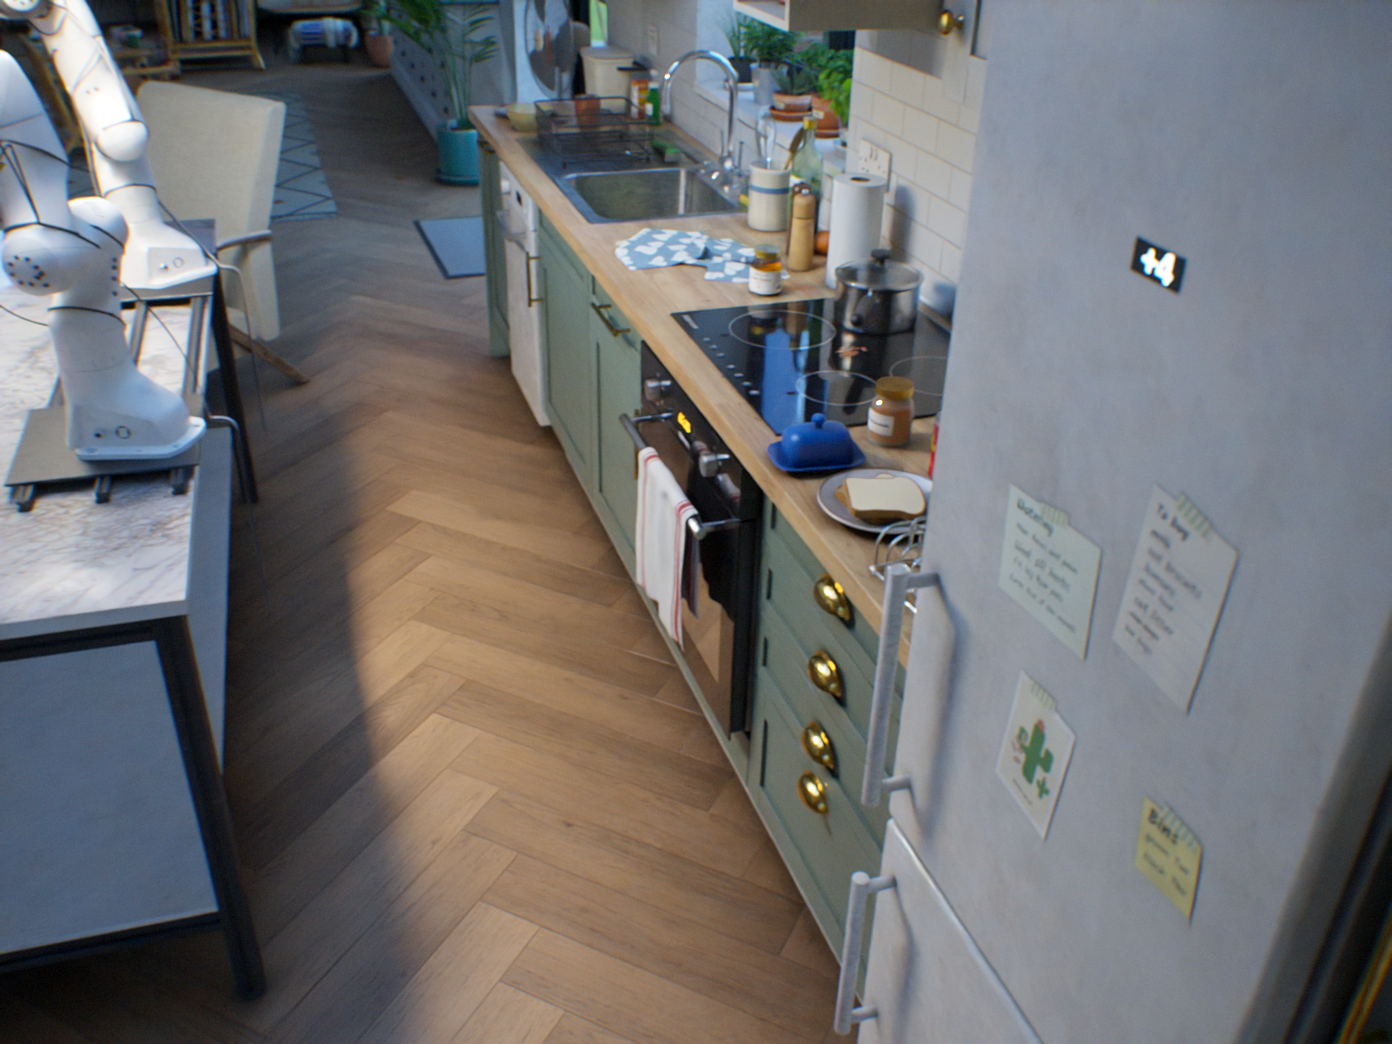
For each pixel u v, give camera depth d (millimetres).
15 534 1901
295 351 4705
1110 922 1174
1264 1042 1021
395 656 3056
